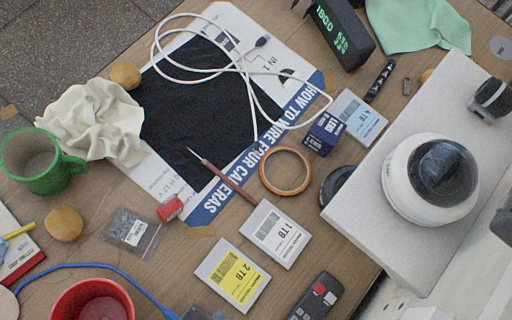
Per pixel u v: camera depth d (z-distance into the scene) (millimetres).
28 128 634
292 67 841
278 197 755
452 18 914
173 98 783
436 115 595
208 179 745
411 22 906
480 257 473
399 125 581
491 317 347
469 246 517
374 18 890
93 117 727
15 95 1575
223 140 772
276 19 871
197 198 733
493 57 921
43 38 1661
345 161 795
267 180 762
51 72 1623
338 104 820
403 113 588
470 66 629
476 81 622
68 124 711
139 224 695
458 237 543
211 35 837
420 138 527
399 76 871
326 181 740
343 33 809
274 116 801
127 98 744
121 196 717
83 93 726
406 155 516
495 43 932
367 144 802
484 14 955
